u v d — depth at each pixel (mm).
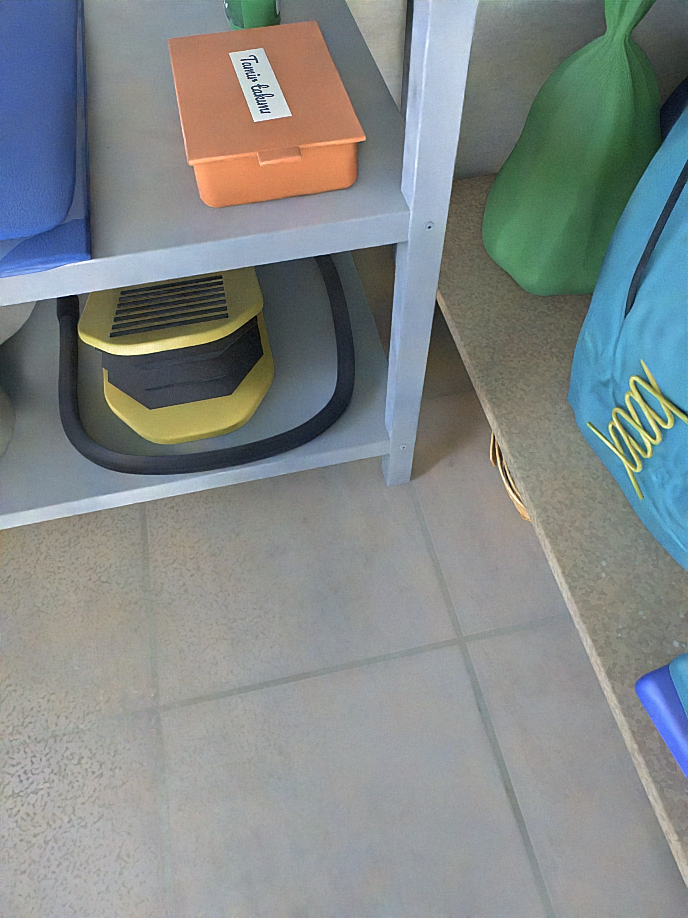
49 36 589
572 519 664
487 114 936
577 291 801
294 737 670
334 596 750
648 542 649
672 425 530
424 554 776
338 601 746
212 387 733
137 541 790
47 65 559
